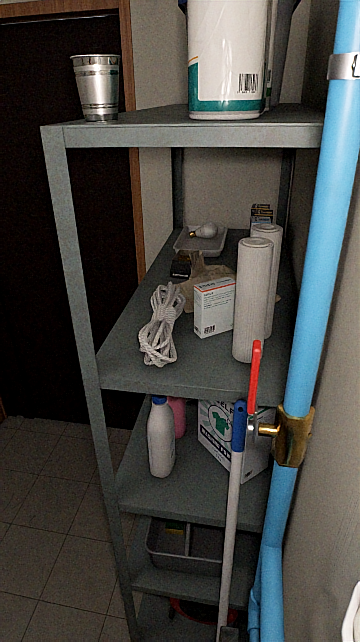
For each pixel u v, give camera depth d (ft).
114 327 3.104
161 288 3.225
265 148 4.748
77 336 2.429
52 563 5.815
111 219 5.928
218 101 1.806
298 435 1.264
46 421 8.408
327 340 2.195
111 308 6.715
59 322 7.068
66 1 4.358
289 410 1.245
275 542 1.584
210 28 1.678
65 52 4.926
